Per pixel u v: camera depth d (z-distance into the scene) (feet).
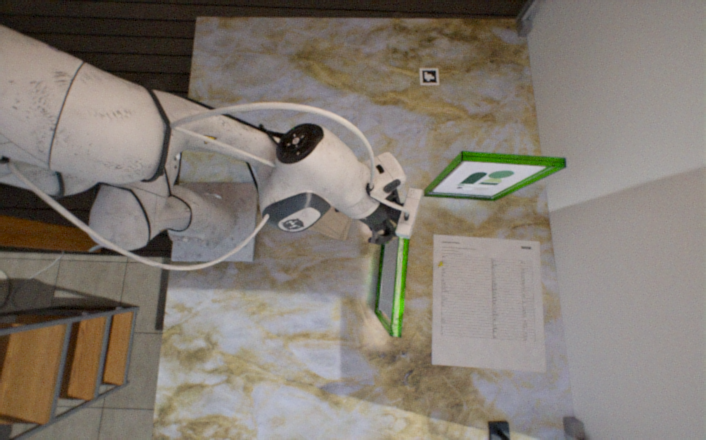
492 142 3.120
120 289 5.680
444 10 6.876
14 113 0.671
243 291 2.824
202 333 2.753
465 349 2.745
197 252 2.832
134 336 5.529
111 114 0.786
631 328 2.123
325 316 2.789
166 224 1.922
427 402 2.662
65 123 0.727
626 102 2.165
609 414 2.298
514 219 2.972
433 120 3.161
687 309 1.777
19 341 4.027
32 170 1.190
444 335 2.766
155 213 1.781
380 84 3.233
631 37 2.128
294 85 3.222
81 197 6.004
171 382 2.675
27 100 0.676
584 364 2.538
